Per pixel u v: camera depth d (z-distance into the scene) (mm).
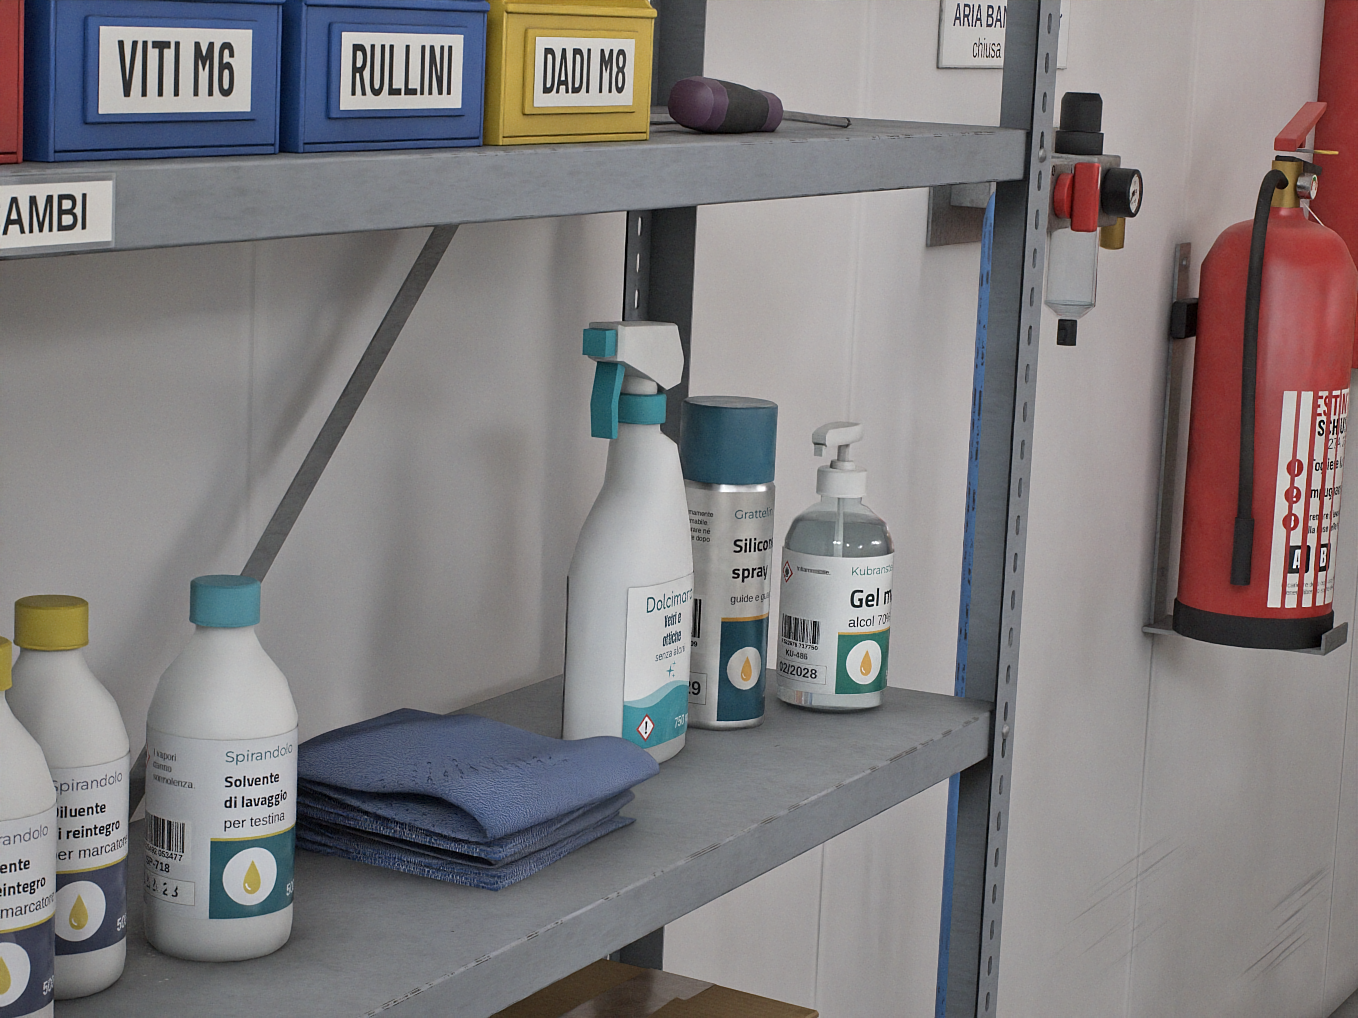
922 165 1842
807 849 1806
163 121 1213
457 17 1402
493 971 1485
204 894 1440
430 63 1381
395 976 1441
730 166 1614
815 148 1705
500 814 1592
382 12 1346
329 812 1637
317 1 1298
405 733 1720
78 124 1169
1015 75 2022
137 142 1203
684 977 1994
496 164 1402
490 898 1573
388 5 1346
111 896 1391
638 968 2008
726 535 1940
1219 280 3278
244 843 1440
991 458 2063
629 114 1558
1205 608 3324
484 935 1511
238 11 1252
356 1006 1396
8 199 1099
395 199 1330
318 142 1315
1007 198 2035
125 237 1165
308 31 1298
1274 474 3272
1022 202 2031
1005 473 2060
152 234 1180
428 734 1725
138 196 1169
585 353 1793
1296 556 3290
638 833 1709
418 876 1606
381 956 1470
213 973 1434
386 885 1588
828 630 2008
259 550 1770
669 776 1839
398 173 1329
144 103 1199
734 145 1615
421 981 1436
